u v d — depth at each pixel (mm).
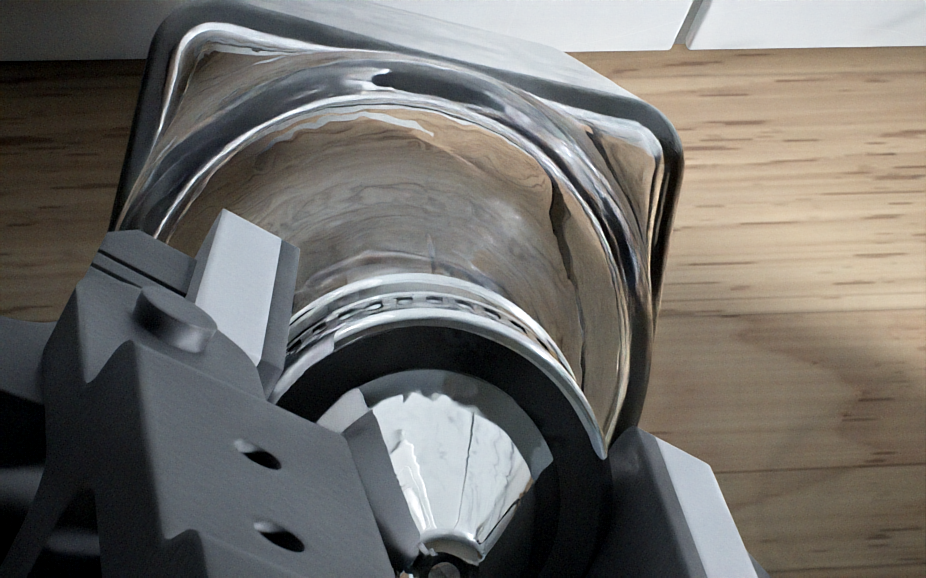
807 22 383
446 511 158
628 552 169
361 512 110
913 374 378
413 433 165
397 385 170
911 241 386
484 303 180
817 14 380
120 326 134
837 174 389
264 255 171
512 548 161
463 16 371
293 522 103
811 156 389
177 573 90
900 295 383
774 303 379
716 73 392
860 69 396
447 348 172
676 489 172
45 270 366
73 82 377
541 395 173
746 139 389
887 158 391
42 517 117
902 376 378
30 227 368
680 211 383
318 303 185
